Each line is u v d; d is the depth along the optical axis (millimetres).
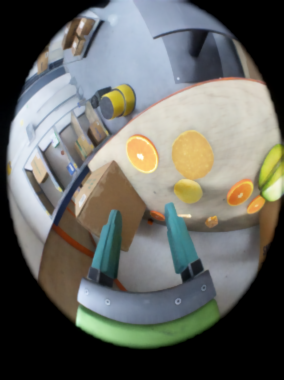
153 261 310
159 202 259
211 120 71
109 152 220
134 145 153
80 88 1084
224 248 154
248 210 75
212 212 165
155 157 147
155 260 309
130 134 149
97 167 349
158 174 180
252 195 60
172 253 66
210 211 167
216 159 94
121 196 237
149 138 136
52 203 787
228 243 151
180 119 94
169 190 196
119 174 239
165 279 219
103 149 227
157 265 286
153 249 356
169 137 118
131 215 259
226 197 115
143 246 394
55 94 650
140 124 127
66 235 268
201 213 192
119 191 234
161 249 336
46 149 714
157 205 280
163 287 194
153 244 376
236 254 88
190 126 92
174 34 242
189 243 52
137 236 458
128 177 253
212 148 90
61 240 205
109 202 204
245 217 94
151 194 250
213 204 148
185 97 73
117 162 231
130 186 269
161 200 245
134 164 189
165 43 360
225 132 65
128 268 327
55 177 887
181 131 103
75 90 1100
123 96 804
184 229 65
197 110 75
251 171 51
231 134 60
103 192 194
